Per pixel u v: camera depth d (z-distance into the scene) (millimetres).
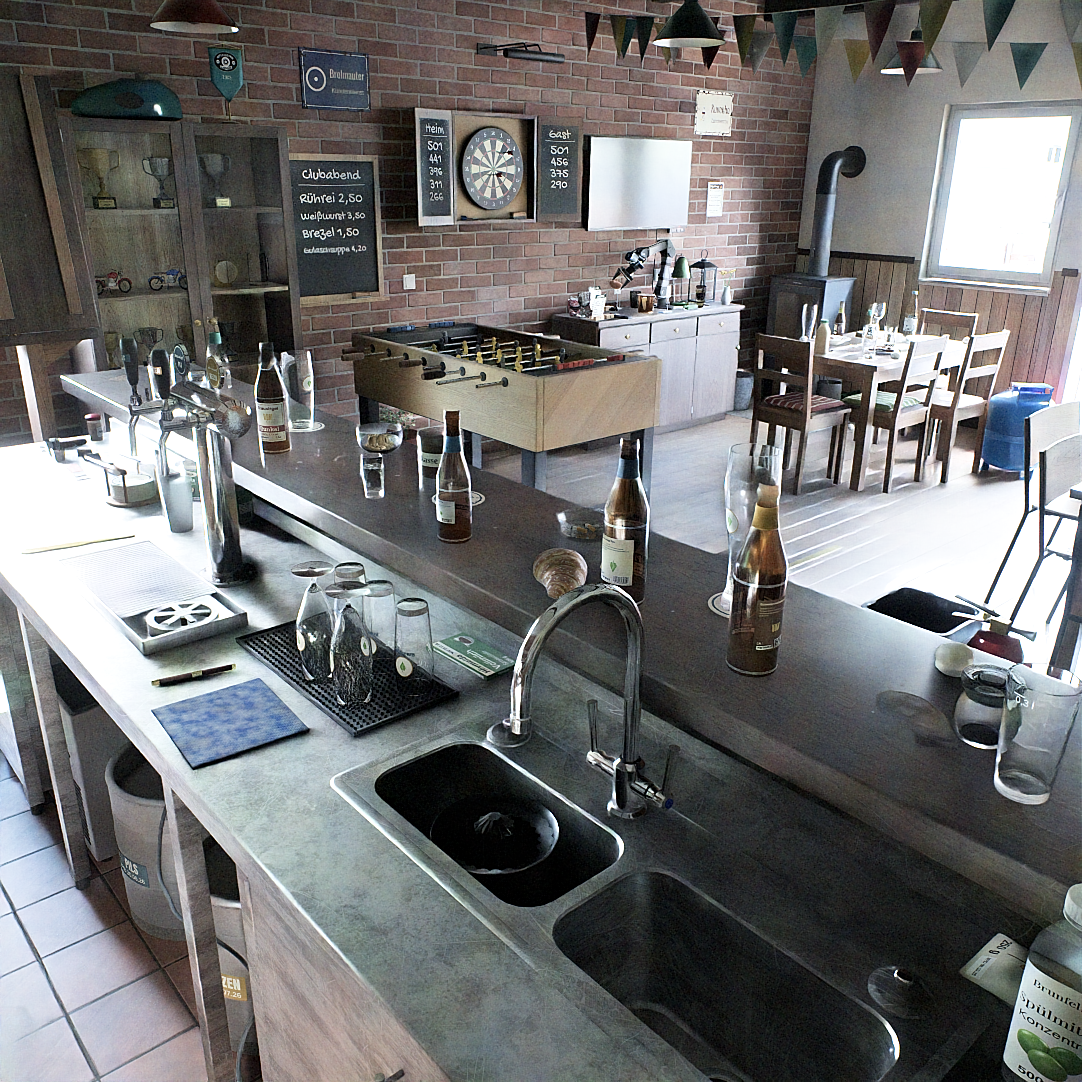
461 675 1671
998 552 4755
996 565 4595
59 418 4526
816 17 4012
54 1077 1947
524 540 1725
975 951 1089
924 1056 955
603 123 6177
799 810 1292
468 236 5741
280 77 4758
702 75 6635
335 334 5347
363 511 1861
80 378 2995
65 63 4144
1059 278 6440
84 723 2389
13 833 2658
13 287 3711
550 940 1093
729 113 6896
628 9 6057
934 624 3230
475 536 1741
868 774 1062
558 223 6163
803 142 7547
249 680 1645
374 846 1245
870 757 1094
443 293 5739
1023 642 3834
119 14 4226
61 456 2847
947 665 1266
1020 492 5673
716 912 1154
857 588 4317
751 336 7795
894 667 1295
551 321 6358
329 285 5225
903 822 1019
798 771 1113
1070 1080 877
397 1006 1007
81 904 2405
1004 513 5312
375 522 1803
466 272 5804
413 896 1160
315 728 1506
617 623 1411
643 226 6562
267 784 1367
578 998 1015
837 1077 1057
